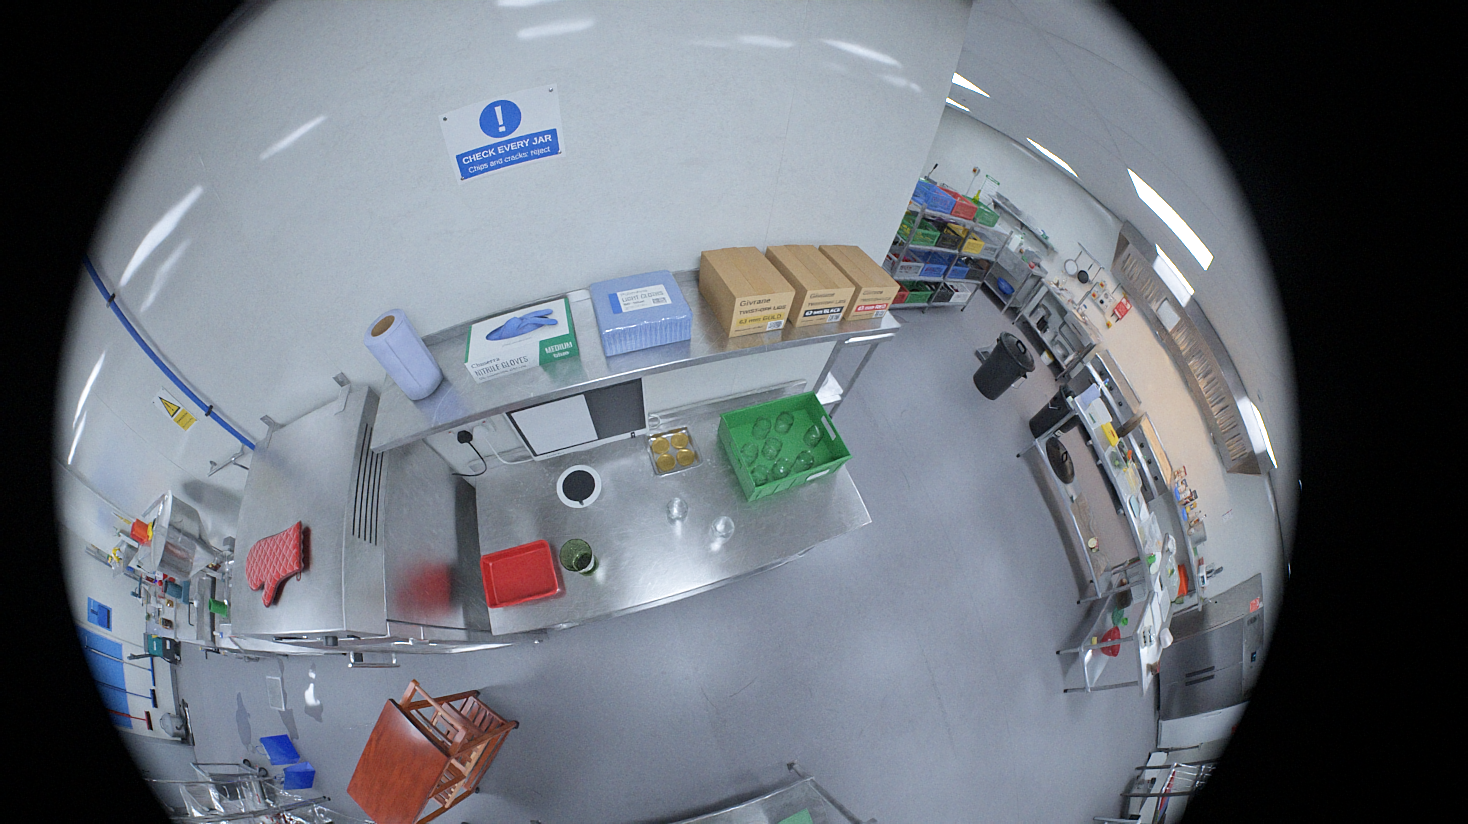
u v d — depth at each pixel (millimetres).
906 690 1561
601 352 707
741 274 679
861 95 441
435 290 624
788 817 1058
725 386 1319
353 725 1250
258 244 285
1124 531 1906
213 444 514
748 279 670
